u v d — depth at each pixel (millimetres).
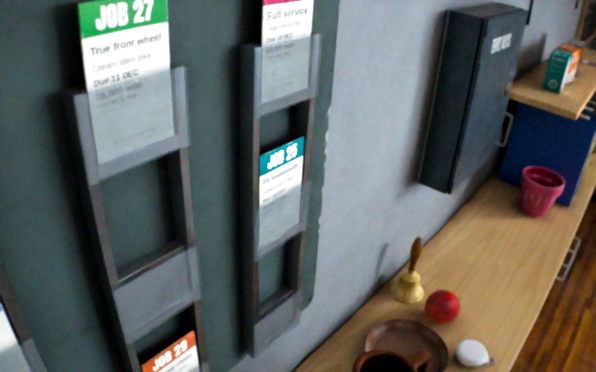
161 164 447
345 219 846
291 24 489
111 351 477
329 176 745
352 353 956
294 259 690
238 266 609
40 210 358
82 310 428
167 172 457
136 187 432
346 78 681
